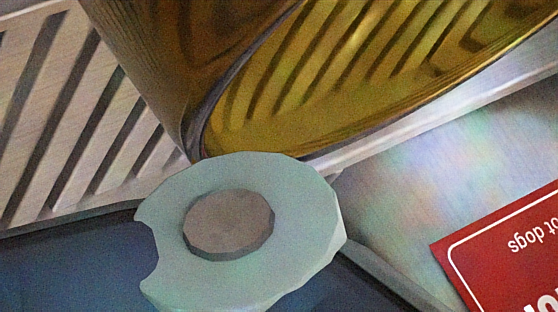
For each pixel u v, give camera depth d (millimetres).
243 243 73
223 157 78
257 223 73
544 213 494
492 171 495
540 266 482
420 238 473
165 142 397
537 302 475
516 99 516
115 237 75
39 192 374
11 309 73
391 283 71
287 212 74
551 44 502
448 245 472
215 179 77
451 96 472
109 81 344
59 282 73
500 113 509
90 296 73
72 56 307
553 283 481
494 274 474
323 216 73
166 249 74
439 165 488
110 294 73
